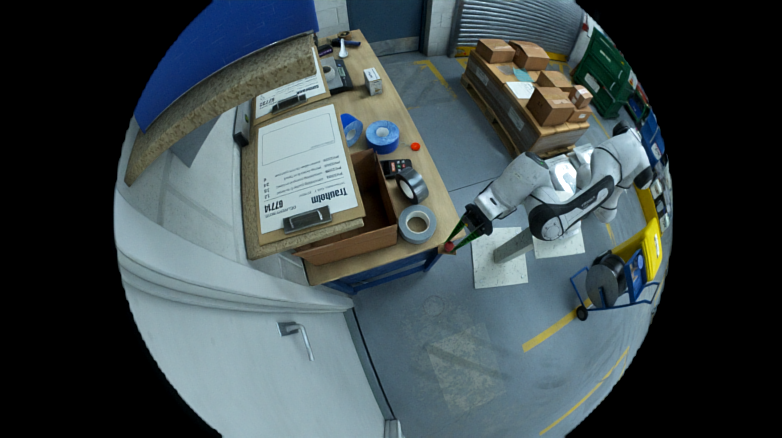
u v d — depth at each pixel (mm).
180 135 145
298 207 488
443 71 2531
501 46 1801
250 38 137
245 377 357
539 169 494
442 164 2061
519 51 1779
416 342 1569
